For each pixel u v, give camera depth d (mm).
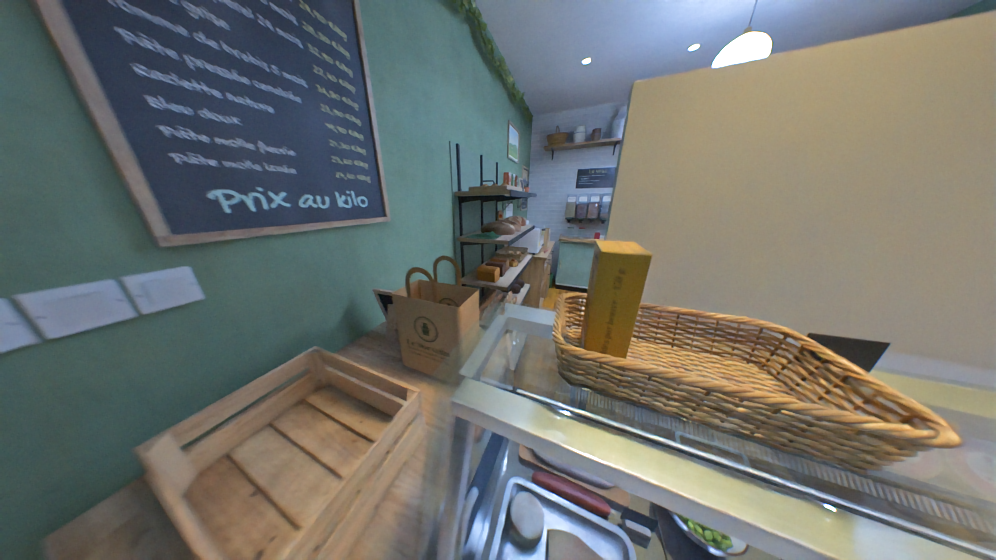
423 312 619
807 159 469
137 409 439
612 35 1757
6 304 321
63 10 329
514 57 2012
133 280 413
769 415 186
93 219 377
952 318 451
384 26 851
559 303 347
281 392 558
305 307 704
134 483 434
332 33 677
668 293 649
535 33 1726
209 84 470
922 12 1573
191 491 414
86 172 367
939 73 381
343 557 335
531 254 2472
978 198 400
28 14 317
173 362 473
